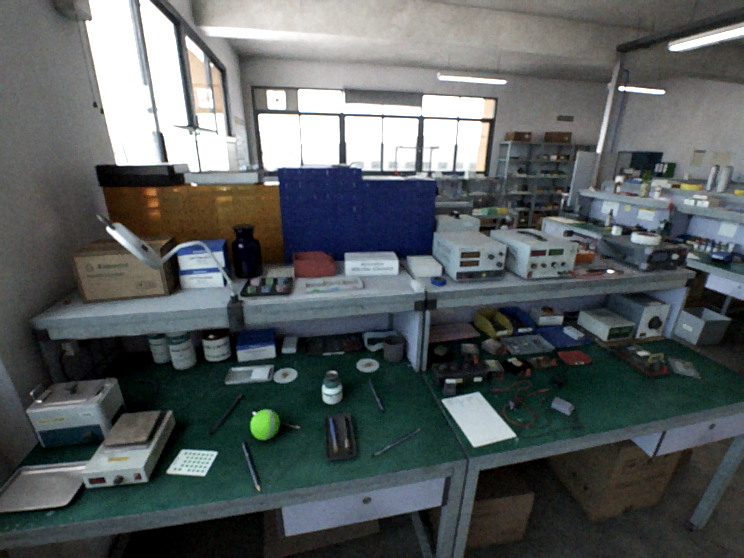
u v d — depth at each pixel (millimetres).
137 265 1082
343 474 893
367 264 1337
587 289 1358
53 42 1147
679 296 1518
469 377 1233
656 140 7020
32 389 988
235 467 906
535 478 1760
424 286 1199
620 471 1432
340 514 926
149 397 1158
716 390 1218
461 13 3711
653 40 3742
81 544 1160
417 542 1460
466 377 1231
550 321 1689
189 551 1404
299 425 1054
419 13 3628
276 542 1227
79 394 947
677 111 6559
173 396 1166
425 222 1574
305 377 1281
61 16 1190
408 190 1505
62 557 1163
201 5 3217
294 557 1396
